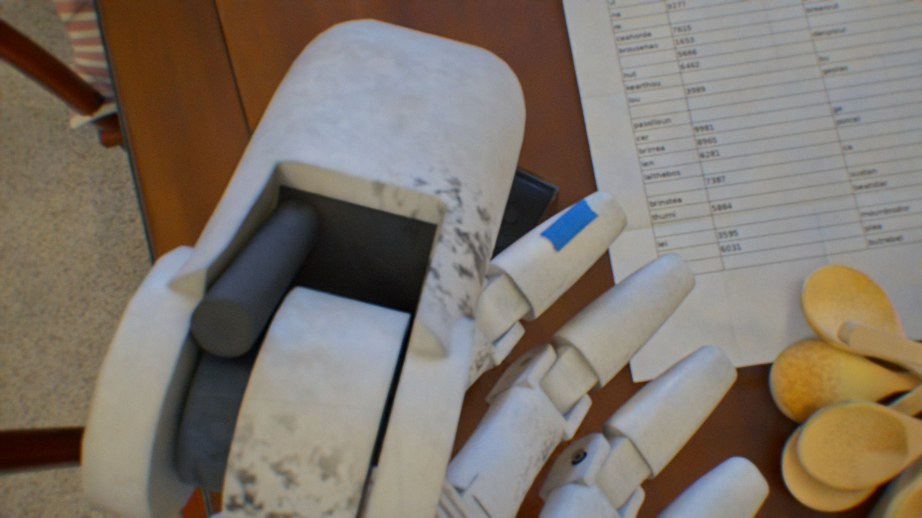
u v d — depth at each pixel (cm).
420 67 5.9
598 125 41.4
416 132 5.2
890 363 38.5
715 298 39.0
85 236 100.3
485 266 5.1
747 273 39.2
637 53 42.3
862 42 41.8
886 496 35.6
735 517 15.5
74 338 97.2
